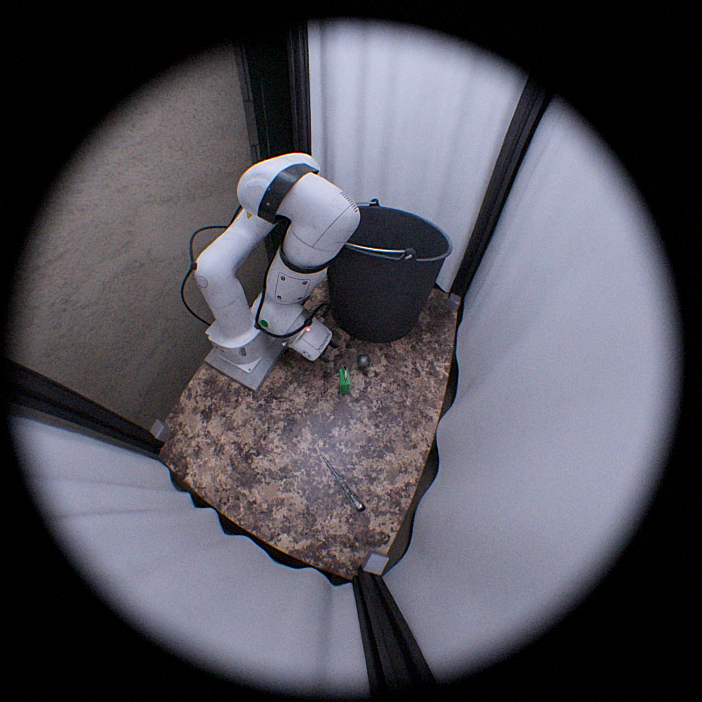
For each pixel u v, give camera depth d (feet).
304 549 1.033
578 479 0.277
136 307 1.815
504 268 1.121
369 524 1.146
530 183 0.769
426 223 1.556
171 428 1.402
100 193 0.931
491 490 0.609
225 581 0.514
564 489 0.299
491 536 0.448
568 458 0.344
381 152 1.431
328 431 1.498
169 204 1.602
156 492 0.817
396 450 1.430
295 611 0.486
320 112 1.223
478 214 1.494
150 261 1.756
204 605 0.354
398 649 0.290
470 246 1.659
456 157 1.191
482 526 0.517
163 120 1.004
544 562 0.245
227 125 1.544
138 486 0.716
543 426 0.517
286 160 0.622
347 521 1.158
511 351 0.825
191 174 1.611
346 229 0.772
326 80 0.941
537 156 0.718
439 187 1.460
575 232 0.466
